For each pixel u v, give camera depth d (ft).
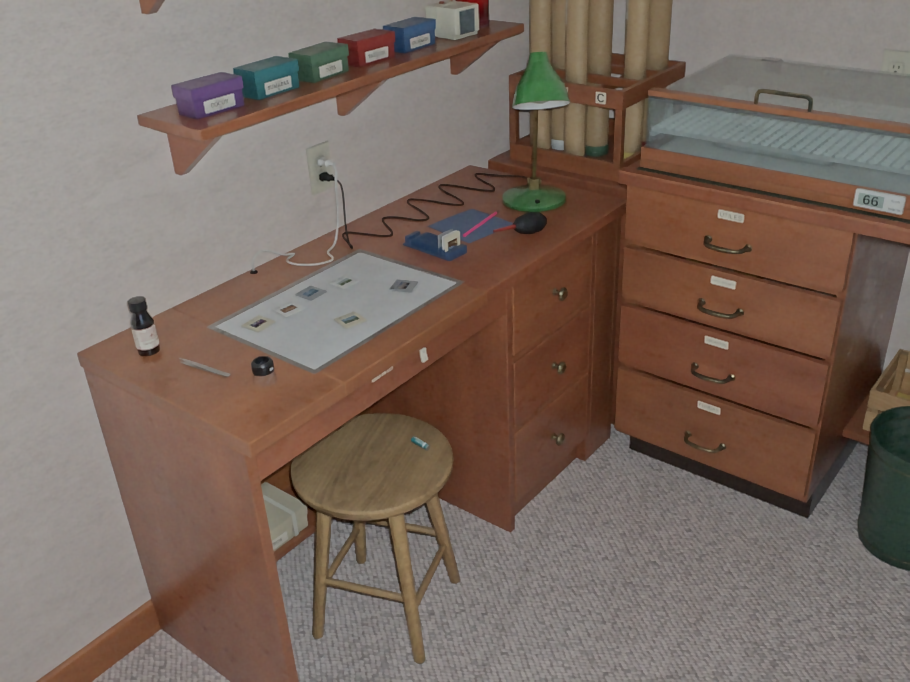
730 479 8.376
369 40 6.661
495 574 7.614
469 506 8.246
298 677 6.795
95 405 6.176
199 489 5.699
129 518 6.668
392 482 6.358
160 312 6.452
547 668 6.761
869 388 8.569
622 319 8.084
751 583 7.396
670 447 8.359
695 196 7.053
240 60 6.380
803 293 6.898
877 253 7.200
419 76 7.900
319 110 7.097
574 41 8.048
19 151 5.334
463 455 7.988
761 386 7.475
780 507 8.156
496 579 7.564
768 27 8.166
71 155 5.595
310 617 7.299
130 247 6.108
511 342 7.107
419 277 6.750
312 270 6.933
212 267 6.705
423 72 7.927
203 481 5.613
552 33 8.585
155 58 5.857
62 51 5.367
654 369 8.095
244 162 6.663
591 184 8.284
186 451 5.585
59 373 5.956
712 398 7.867
